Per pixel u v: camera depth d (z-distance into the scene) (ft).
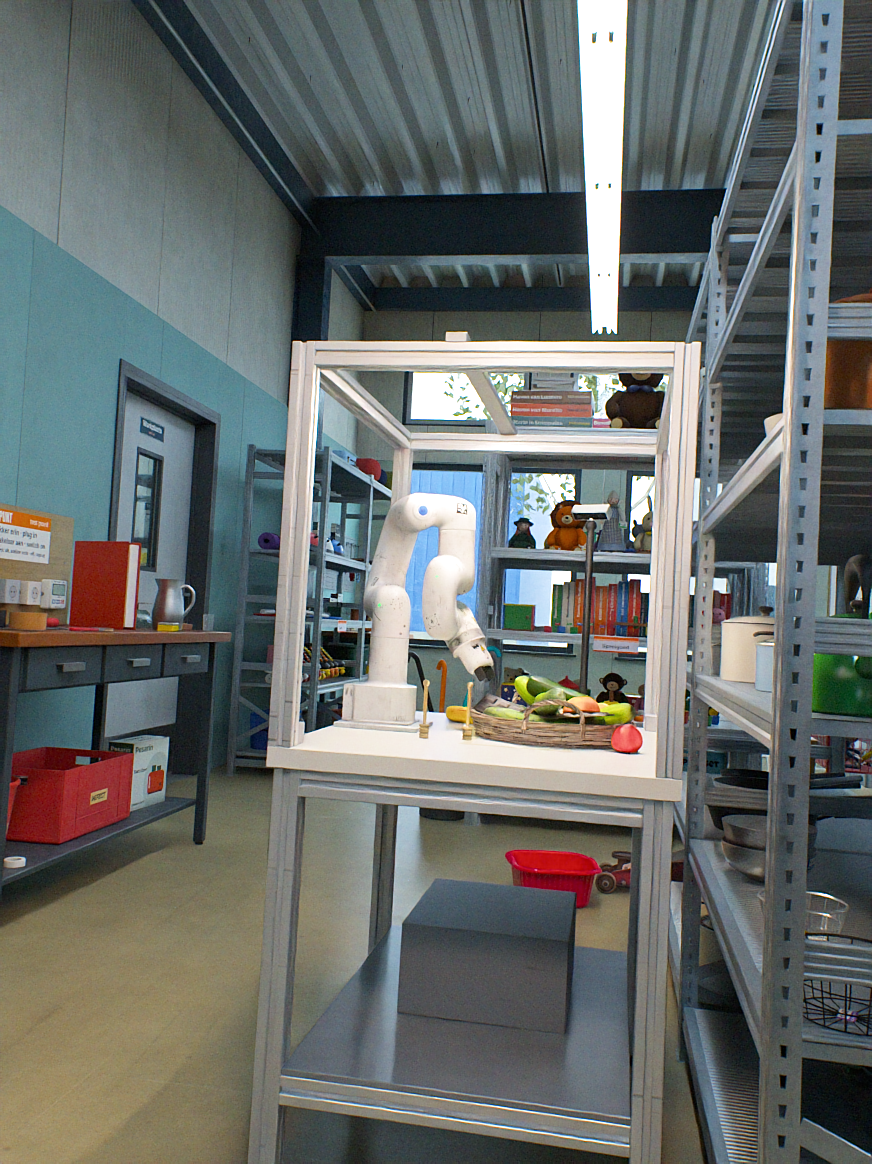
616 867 13.083
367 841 14.810
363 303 31.469
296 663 5.649
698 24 17.472
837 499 6.608
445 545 7.080
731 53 19.097
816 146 4.123
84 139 15.360
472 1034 6.138
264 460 21.201
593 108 16.604
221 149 20.463
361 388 6.740
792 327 4.127
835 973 3.989
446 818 16.698
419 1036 6.065
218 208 20.433
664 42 18.842
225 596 21.092
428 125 22.337
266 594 23.601
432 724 7.218
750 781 9.748
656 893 5.283
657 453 7.910
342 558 21.427
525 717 6.348
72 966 9.144
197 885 11.987
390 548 7.367
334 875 12.774
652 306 30.434
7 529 11.942
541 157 22.580
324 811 16.897
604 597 17.121
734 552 11.090
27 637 9.355
